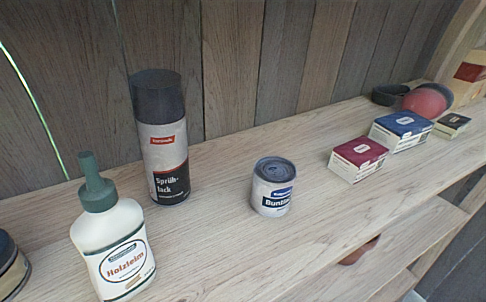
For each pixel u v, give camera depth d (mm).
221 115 636
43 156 472
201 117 608
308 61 700
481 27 1025
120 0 417
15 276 328
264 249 397
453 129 653
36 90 419
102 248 265
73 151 495
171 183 419
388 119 625
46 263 361
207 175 513
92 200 242
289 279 364
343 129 678
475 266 1328
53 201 441
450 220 982
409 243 891
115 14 435
